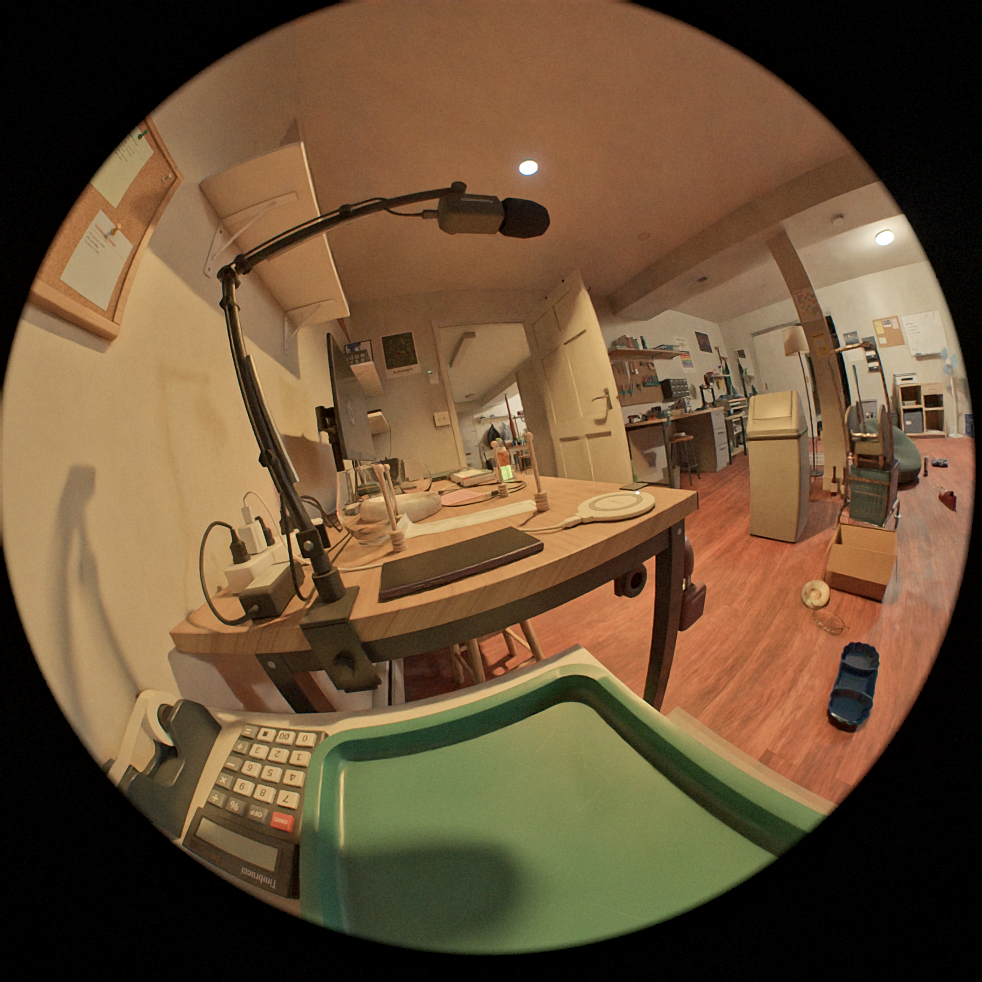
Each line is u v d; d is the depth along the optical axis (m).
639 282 2.229
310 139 0.411
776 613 0.550
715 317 3.328
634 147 0.644
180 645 0.113
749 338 3.098
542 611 0.221
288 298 0.553
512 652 0.923
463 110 0.485
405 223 1.254
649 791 0.051
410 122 0.509
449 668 0.911
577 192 1.116
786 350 1.352
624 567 0.247
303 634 0.157
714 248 1.276
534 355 2.468
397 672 0.771
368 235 1.262
